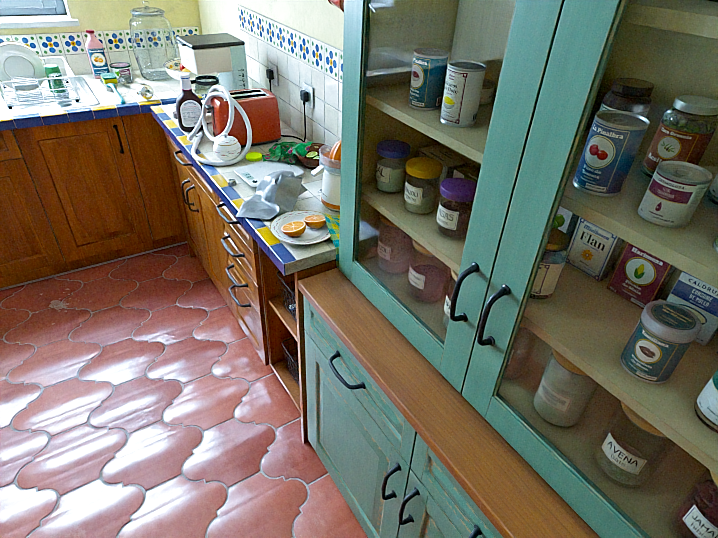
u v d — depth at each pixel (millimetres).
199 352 2316
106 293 2629
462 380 1079
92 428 1966
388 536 1423
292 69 2064
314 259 1447
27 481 1783
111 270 2794
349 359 1299
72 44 2636
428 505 1136
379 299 1299
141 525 1674
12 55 2295
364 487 1481
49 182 2404
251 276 1883
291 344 2102
